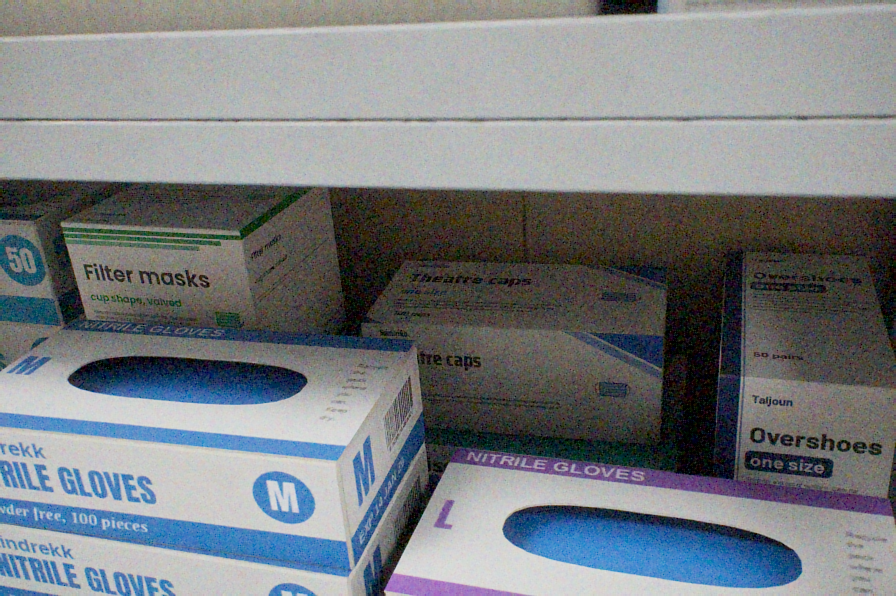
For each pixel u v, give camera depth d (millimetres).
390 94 292
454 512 493
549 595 431
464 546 467
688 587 429
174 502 470
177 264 597
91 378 562
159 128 324
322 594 463
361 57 290
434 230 813
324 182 313
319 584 461
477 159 293
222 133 317
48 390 514
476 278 722
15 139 345
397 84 290
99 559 504
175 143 324
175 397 532
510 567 450
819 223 711
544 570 447
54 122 337
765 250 732
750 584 453
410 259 833
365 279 857
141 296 619
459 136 291
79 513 494
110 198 655
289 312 640
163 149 327
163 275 605
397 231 825
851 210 699
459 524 483
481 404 670
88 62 321
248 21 335
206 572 482
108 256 613
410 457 536
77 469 479
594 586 434
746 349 564
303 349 536
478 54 278
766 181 269
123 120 328
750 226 727
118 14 351
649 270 710
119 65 317
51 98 332
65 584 523
